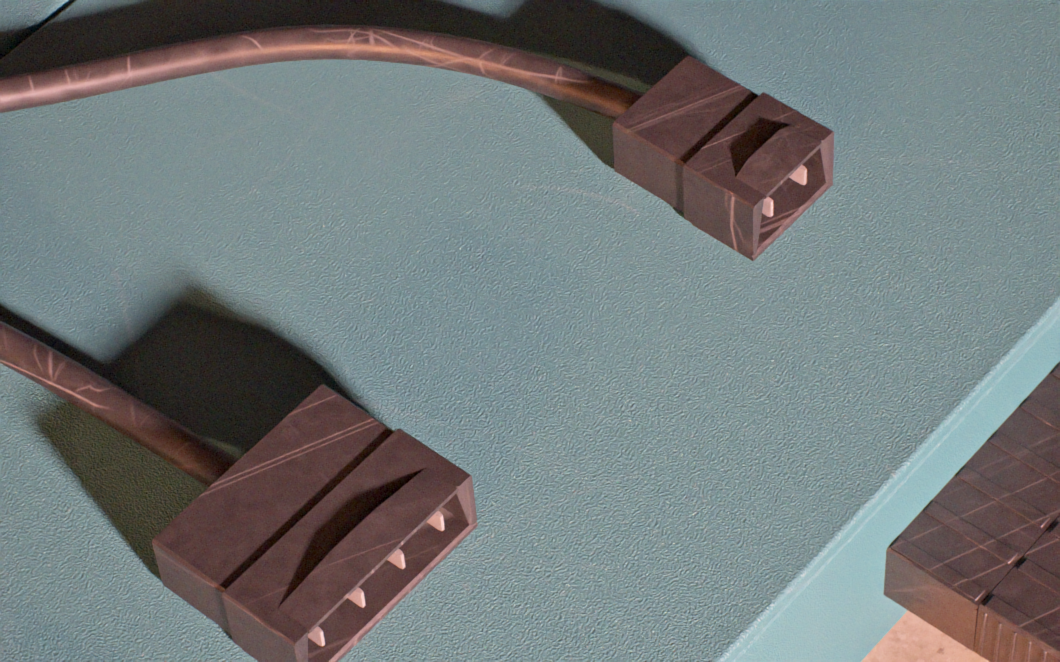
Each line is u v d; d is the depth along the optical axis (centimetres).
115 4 62.3
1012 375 55.9
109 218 58.6
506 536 53.4
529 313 56.6
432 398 55.4
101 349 56.6
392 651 52.1
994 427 56.6
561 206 58.2
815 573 53.1
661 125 57.4
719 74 58.1
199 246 58.0
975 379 55.0
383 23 61.5
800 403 54.9
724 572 52.7
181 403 55.7
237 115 60.1
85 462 55.0
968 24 60.6
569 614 52.3
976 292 56.3
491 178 58.7
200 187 59.0
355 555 51.4
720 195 56.4
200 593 52.0
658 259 57.2
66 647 52.5
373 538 51.6
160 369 56.2
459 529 53.4
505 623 52.3
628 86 60.0
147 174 59.3
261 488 52.6
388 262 57.5
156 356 56.4
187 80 60.8
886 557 55.4
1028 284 56.3
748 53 60.4
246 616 51.1
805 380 55.2
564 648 51.9
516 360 55.9
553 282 57.0
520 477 54.2
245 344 56.5
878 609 56.5
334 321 56.7
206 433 55.2
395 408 55.3
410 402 55.4
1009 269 56.6
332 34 60.2
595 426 54.8
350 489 52.4
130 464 54.9
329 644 52.0
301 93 60.4
